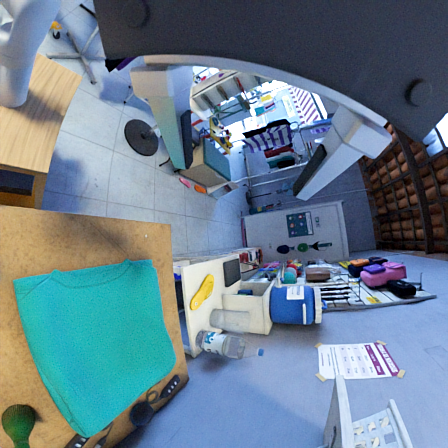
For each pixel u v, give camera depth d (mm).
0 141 153
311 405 278
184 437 216
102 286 275
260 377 437
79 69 673
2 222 127
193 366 520
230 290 966
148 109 1372
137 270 348
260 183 4239
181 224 1696
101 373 205
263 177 4208
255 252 2512
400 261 1455
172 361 328
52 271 189
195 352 583
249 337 721
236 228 3104
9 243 136
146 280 353
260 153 4292
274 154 3637
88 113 818
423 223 1405
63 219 229
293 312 708
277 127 1800
